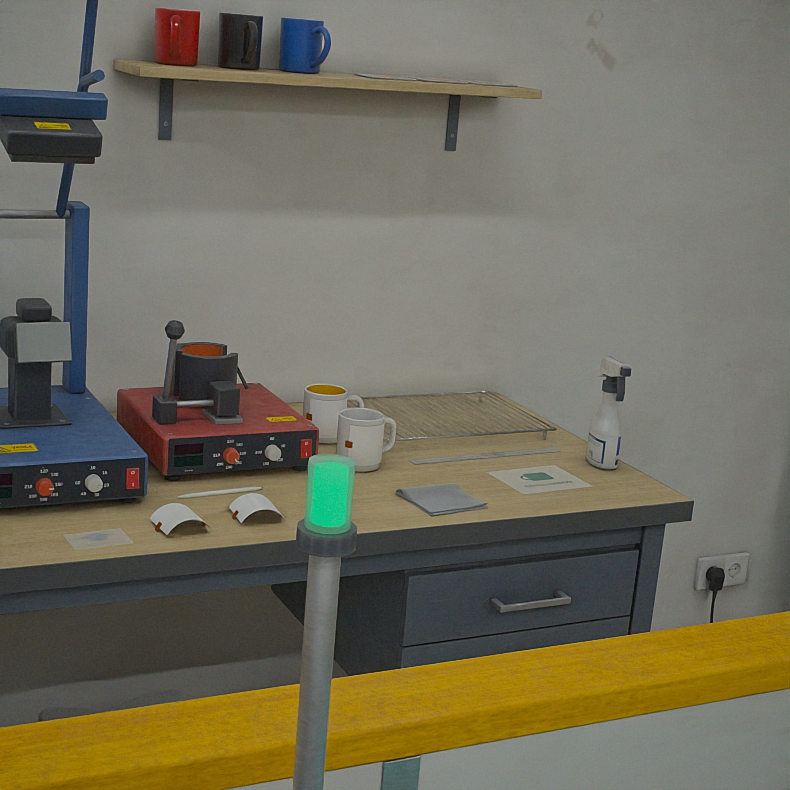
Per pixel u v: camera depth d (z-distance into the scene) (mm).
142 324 2653
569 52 2894
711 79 3069
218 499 2256
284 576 2168
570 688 1064
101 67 2485
